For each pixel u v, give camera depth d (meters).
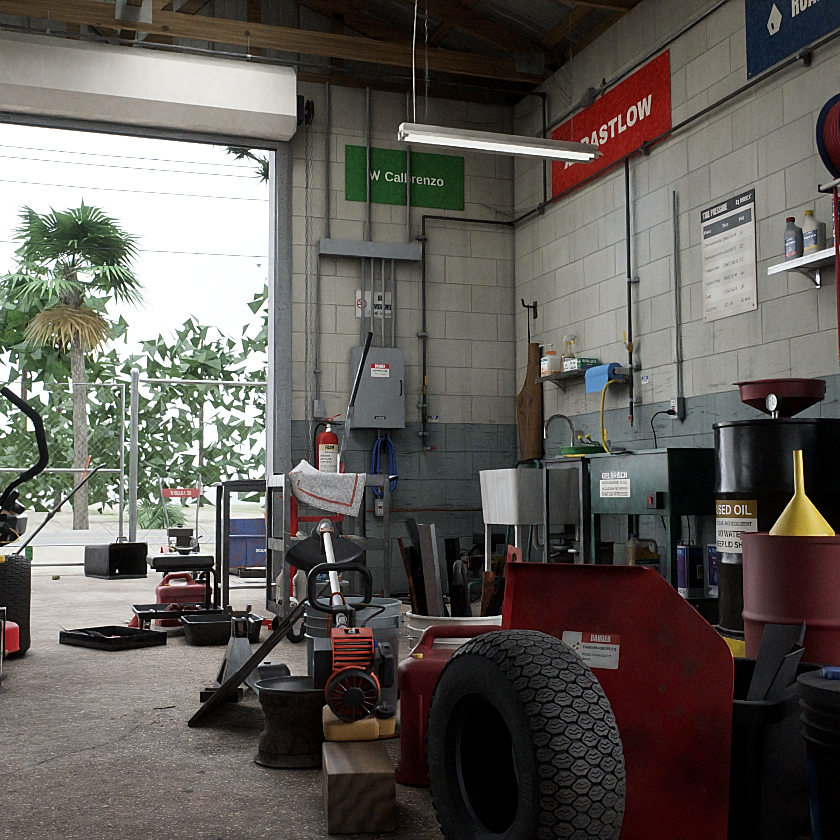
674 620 2.046
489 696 1.842
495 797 2.068
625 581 2.119
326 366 7.618
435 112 8.020
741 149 5.529
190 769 2.790
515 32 7.701
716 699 1.966
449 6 7.547
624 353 6.594
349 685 2.527
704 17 5.863
